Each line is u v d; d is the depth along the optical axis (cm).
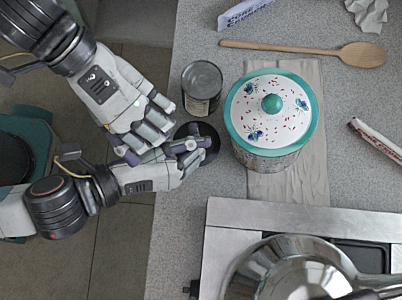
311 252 67.1
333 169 92.1
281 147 75.7
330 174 91.9
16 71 64.5
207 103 86.3
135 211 177.7
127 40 188.5
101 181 74.1
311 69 95.6
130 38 179.7
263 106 73.6
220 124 93.6
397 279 63.9
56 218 71.9
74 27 60.5
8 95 186.4
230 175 91.5
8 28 56.9
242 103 76.6
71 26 60.4
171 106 67.4
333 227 81.9
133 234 175.9
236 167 91.9
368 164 92.4
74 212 73.5
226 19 93.7
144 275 172.9
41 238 175.1
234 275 70.6
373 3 96.9
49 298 170.7
